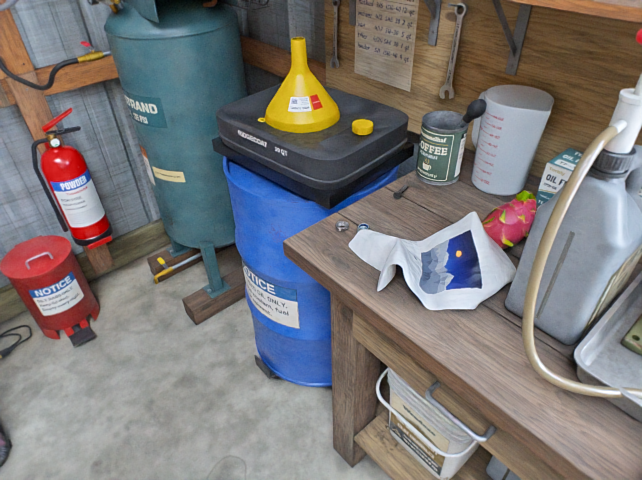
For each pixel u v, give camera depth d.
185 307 1.838
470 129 1.127
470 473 1.160
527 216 0.793
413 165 1.405
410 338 0.686
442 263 0.789
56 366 1.694
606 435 0.559
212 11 1.332
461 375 0.632
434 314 0.721
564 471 0.550
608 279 0.579
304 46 1.045
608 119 0.876
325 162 0.949
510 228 0.794
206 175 1.555
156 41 1.269
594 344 0.642
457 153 0.976
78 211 1.672
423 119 0.992
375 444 1.227
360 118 1.129
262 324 1.402
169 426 1.495
